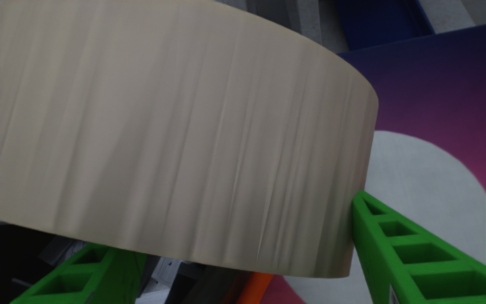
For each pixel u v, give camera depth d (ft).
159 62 0.252
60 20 0.261
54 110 0.250
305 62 0.283
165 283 1.261
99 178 0.242
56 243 1.215
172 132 0.248
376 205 0.320
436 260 0.261
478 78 1.722
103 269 0.275
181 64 0.253
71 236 0.238
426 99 1.722
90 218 0.239
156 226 0.242
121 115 0.247
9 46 0.272
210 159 0.253
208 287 0.683
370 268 0.291
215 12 0.260
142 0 0.256
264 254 0.266
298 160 0.280
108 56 0.252
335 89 0.301
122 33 0.253
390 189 1.543
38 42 0.262
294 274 0.281
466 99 1.680
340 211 0.317
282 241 0.273
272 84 0.270
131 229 0.240
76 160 0.244
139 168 0.244
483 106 1.646
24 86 0.259
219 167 0.254
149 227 0.241
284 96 0.274
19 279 1.355
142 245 0.240
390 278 0.241
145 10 0.255
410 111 1.707
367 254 0.296
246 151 0.261
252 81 0.264
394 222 0.295
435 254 0.260
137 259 0.335
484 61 1.761
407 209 1.488
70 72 0.253
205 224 0.249
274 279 1.456
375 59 1.898
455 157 1.555
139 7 0.255
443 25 4.019
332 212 0.308
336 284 1.401
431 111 1.685
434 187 1.510
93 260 0.308
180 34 0.255
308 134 0.285
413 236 0.270
